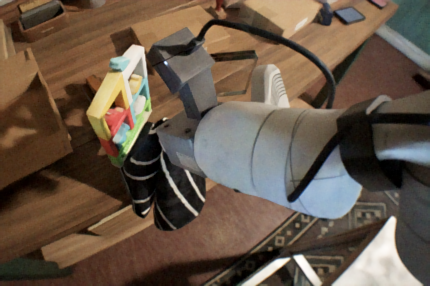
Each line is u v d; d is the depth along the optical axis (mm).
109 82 344
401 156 77
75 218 397
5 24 786
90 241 969
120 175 433
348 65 1018
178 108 536
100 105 329
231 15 739
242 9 695
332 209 110
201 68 208
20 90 574
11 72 571
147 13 770
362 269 370
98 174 451
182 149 228
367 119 90
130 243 1086
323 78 1647
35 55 684
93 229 823
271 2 681
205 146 191
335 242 593
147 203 401
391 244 387
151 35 630
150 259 1029
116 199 417
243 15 703
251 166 154
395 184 86
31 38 709
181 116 261
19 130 519
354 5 757
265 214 1113
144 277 974
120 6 808
